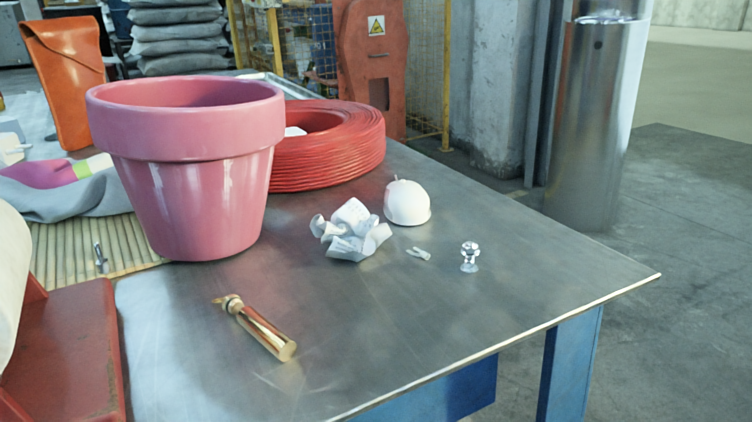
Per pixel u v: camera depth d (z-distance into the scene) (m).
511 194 2.482
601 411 1.269
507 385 1.357
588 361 0.419
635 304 1.654
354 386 0.276
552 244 0.407
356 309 0.339
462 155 3.028
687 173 2.634
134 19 4.150
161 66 4.362
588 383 0.433
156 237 0.389
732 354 1.434
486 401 0.457
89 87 0.677
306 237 0.435
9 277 0.240
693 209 2.258
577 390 0.428
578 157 1.990
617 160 1.994
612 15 1.983
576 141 1.972
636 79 1.882
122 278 0.387
